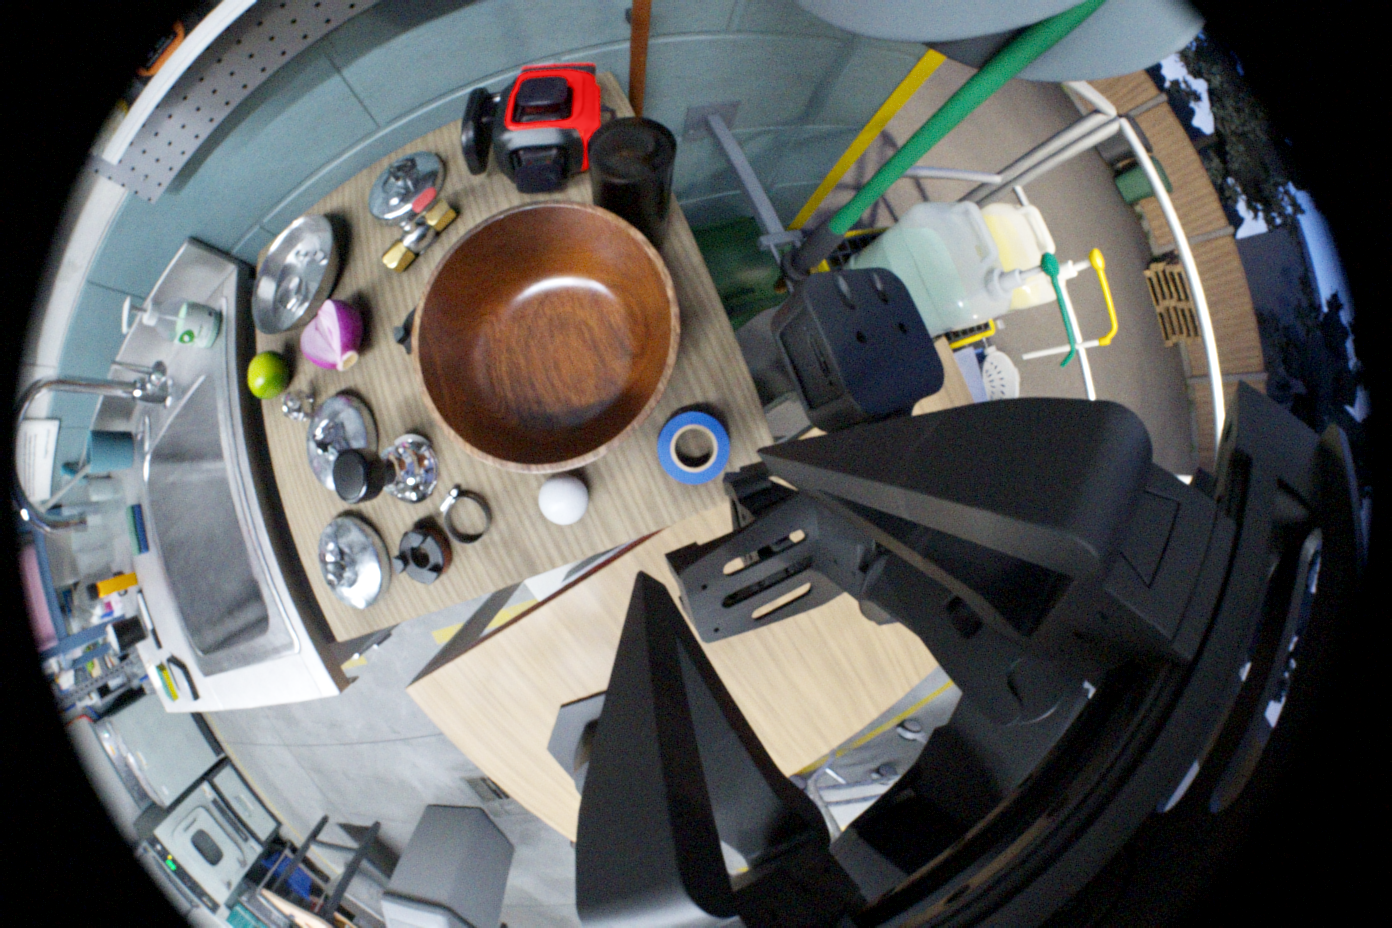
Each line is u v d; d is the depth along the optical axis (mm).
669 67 346
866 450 62
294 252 257
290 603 279
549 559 344
